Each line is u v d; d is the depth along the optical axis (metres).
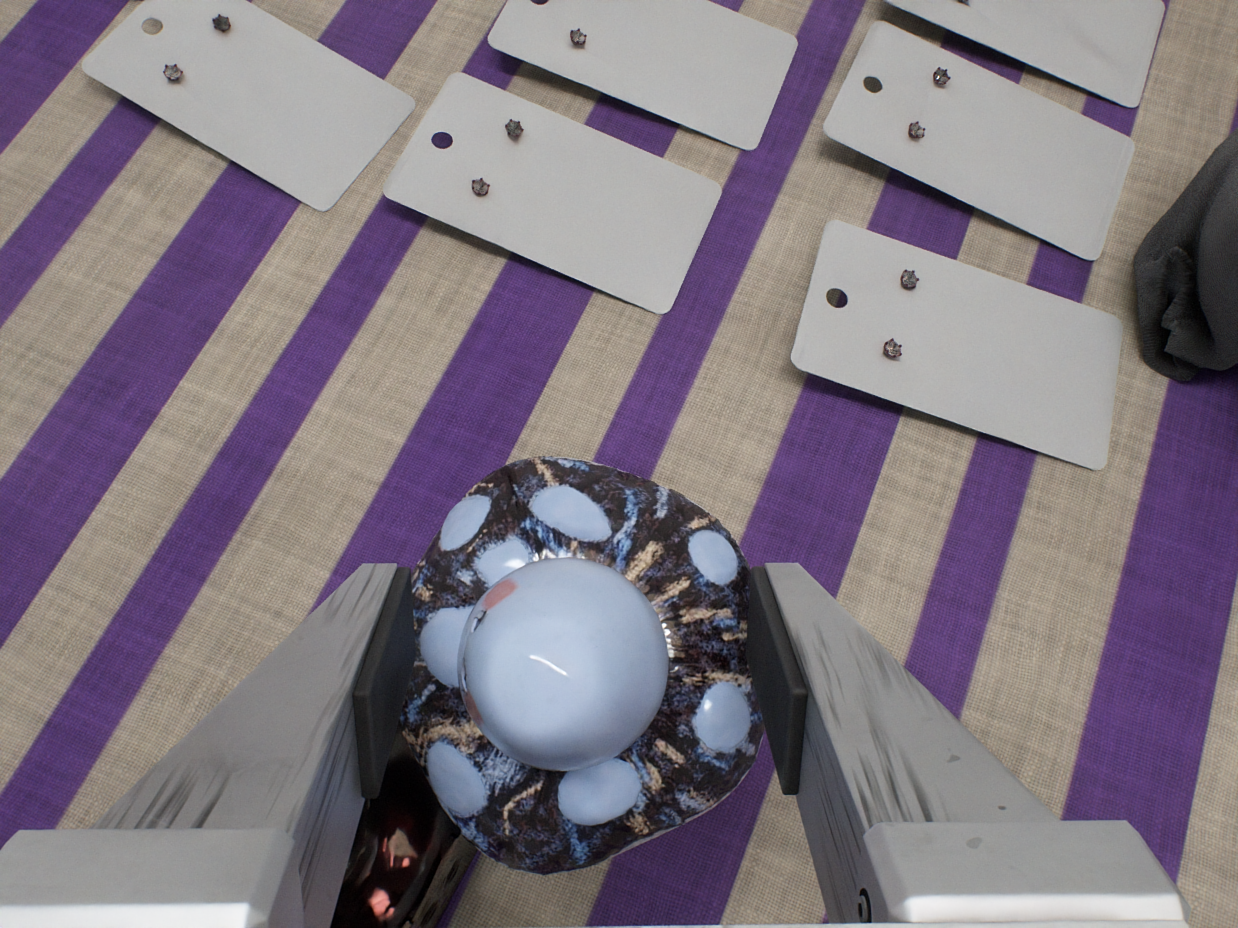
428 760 0.159
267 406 0.289
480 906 0.238
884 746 0.111
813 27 0.346
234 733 0.112
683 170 0.319
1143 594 0.269
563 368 0.294
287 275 0.306
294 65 0.329
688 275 0.307
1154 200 0.319
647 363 0.295
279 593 0.267
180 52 0.325
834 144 0.326
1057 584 0.270
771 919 0.238
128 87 0.319
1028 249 0.311
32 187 0.318
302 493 0.278
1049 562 0.272
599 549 0.157
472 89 0.318
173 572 0.269
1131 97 0.333
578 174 0.313
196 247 0.309
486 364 0.294
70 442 0.284
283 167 0.317
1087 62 0.336
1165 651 0.263
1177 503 0.279
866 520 0.277
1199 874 0.242
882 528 0.276
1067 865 0.091
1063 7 0.343
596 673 0.126
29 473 0.280
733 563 0.164
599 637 0.129
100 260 0.307
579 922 0.237
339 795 0.116
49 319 0.299
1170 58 0.341
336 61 0.332
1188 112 0.332
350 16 0.346
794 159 0.324
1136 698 0.258
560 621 0.128
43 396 0.289
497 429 0.286
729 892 0.240
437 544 0.167
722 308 0.302
